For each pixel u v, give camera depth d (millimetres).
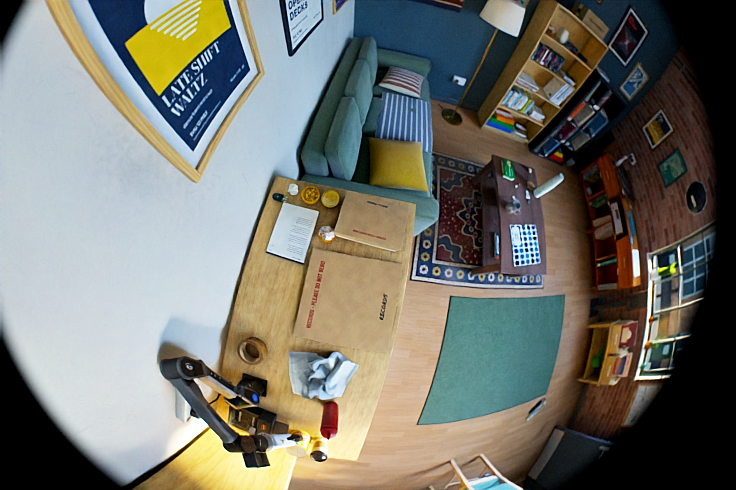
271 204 822
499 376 1072
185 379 258
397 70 1777
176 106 306
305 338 612
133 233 258
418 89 1708
